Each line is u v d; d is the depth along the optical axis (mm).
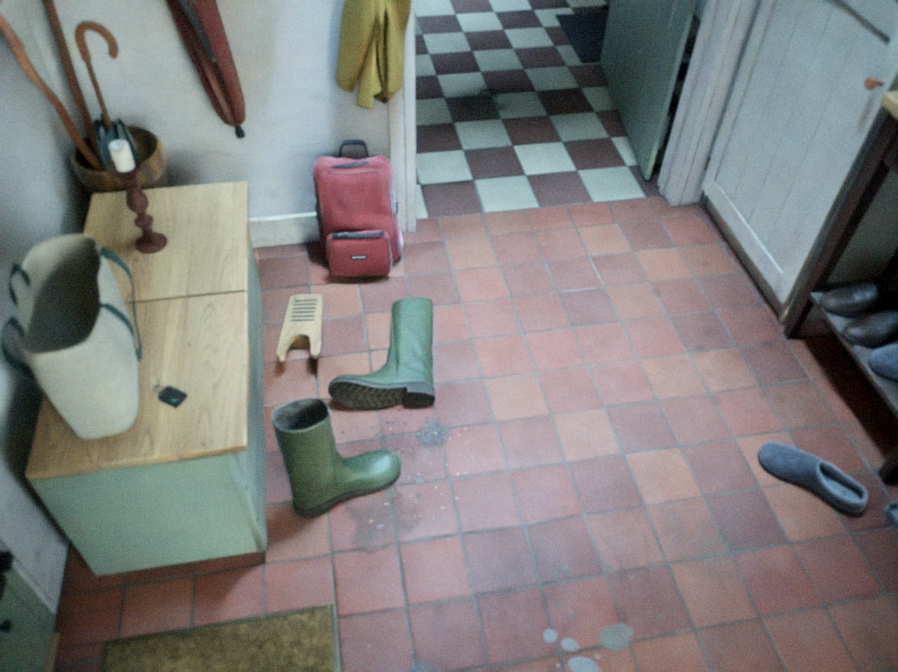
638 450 2000
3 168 1660
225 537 1663
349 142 2207
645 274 2490
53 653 1604
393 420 2051
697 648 1640
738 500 1899
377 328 2290
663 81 2610
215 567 1747
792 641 1654
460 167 2893
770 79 2221
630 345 2265
